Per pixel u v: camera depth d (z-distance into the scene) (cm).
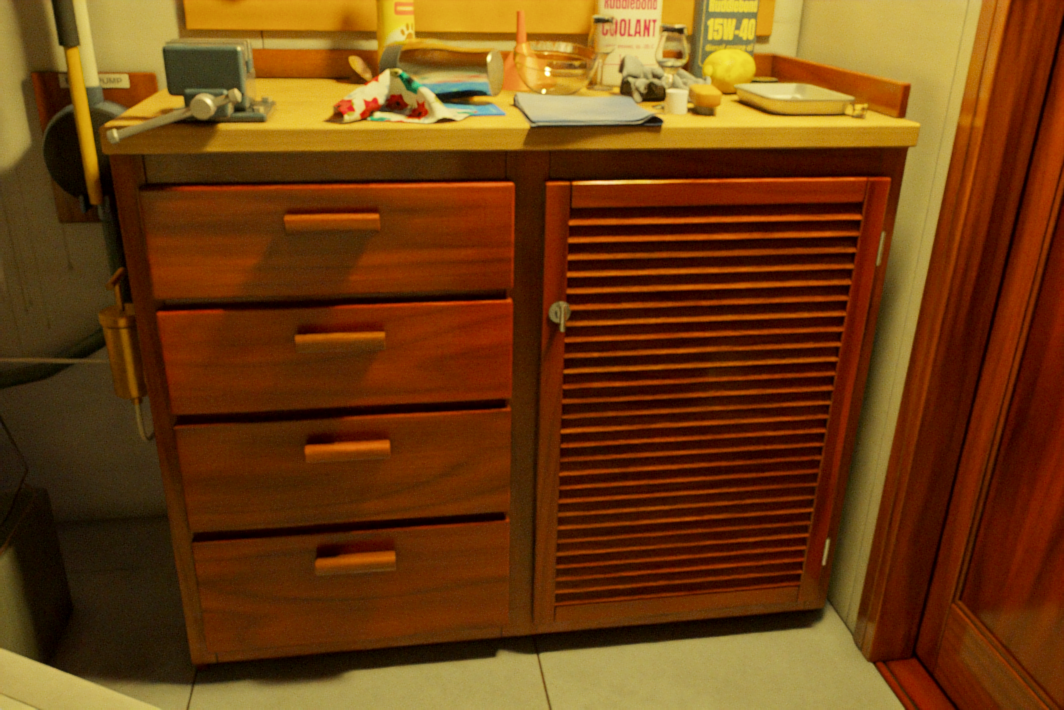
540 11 164.8
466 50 133.0
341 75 163.4
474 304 129.9
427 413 135.7
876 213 134.0
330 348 125.8
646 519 149.9
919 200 138.0
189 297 123.1
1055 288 122.8
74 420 183.2
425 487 140.5
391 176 122.9
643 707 147.0
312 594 145.1
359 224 119.6
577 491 146.2
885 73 145.8
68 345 177.0
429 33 164.7
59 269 171.0
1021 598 132.2
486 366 134.0
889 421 149.1
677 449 145.5
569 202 126.2
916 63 137.3
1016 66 118.6
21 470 185.7
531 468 144.5
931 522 147.1
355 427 134.6
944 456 142.2
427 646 159.1
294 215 118.8
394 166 122.4
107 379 180.9
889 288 147.4
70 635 159.7
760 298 137.0
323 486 137.7
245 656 150.3
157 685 149.2
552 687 150.7
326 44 162.7
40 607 150.4
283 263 123.2
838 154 131.6
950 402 138.3
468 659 156.3
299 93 145.3
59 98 157.9
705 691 150.6
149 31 157.5
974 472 140.1
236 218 119.8
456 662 155.6
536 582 151.1
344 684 150.3
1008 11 115.6
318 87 152.6
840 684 152.7
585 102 136.8
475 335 131.8
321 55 161.6
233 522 137.7
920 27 135.9
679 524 151.9
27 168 163.1
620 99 137.8
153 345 127.0
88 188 154.4
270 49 160.0
